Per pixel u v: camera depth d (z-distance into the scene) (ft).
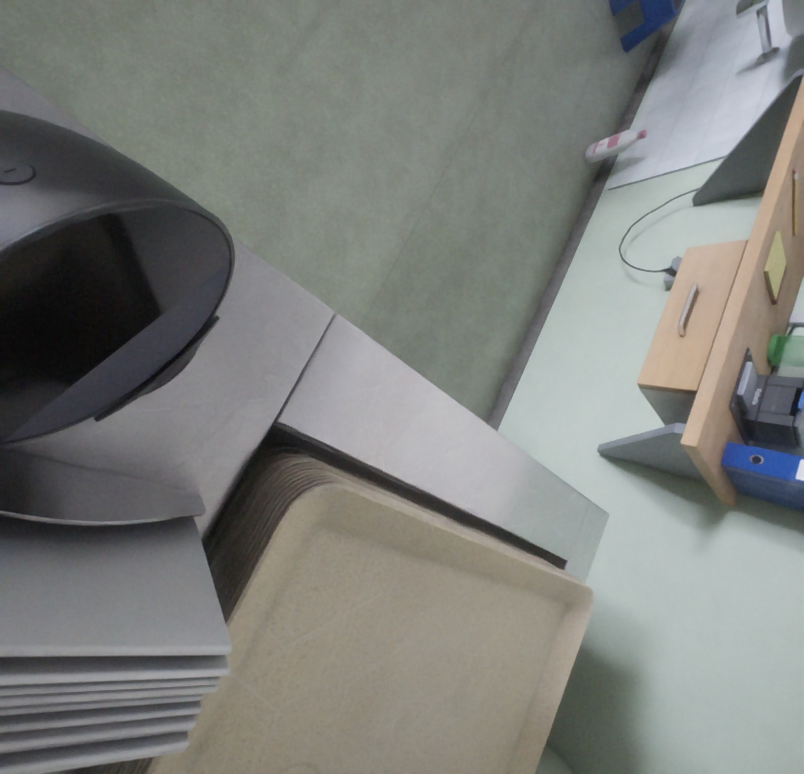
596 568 3.648
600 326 4.899
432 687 1.115
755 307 2.775
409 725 1.077
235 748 0.779
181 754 0.692
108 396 0.545
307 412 0.906
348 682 0.930
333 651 0.892
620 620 3.333
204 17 2.941
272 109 3.303
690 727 2.759
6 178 0.296
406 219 4.245
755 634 2.751
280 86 3.318
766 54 4.971
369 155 3.889
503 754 1.392
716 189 4.466
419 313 4.513
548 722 1.463
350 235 3.875
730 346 2.542
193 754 0.728
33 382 0.402
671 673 2.957
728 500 3.062
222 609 0.712
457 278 4.796
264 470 0.895
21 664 0.362
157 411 0.727
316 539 0.829
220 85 3.057
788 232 3.062
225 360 0.786
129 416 0.702
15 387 0.386
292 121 3.412
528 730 1.449
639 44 6.591
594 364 4.700
